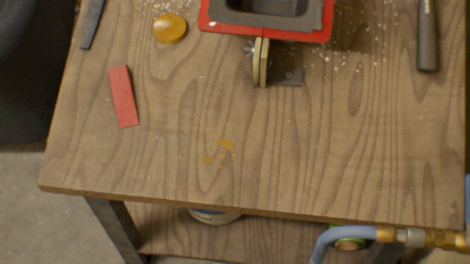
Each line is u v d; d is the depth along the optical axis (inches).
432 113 54.66
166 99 55.49
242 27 51.71
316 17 51.75
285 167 53.17
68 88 56.01
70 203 85.39
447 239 37.53
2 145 88.44
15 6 58.72
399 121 54.45
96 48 57.35
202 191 52.55
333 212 51.77
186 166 53.33
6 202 85.56
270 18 51.80
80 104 55.45
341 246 74.05
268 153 53.62
